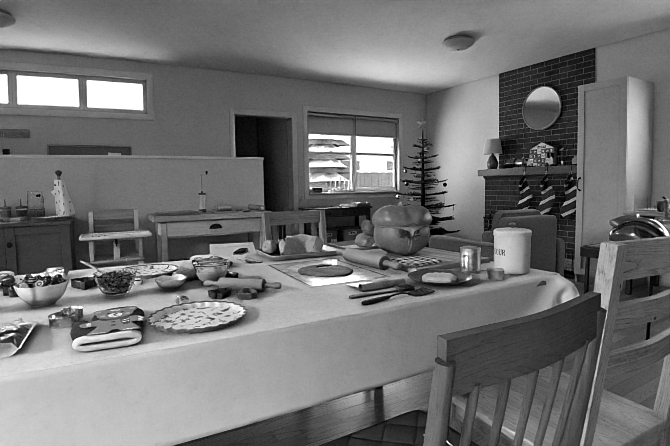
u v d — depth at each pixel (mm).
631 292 3875
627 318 841
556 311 604
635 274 817
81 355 762
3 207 2936
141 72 4953
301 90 5991
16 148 4393
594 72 4632
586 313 662
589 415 834
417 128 7061
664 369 1022
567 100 4939
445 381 500
